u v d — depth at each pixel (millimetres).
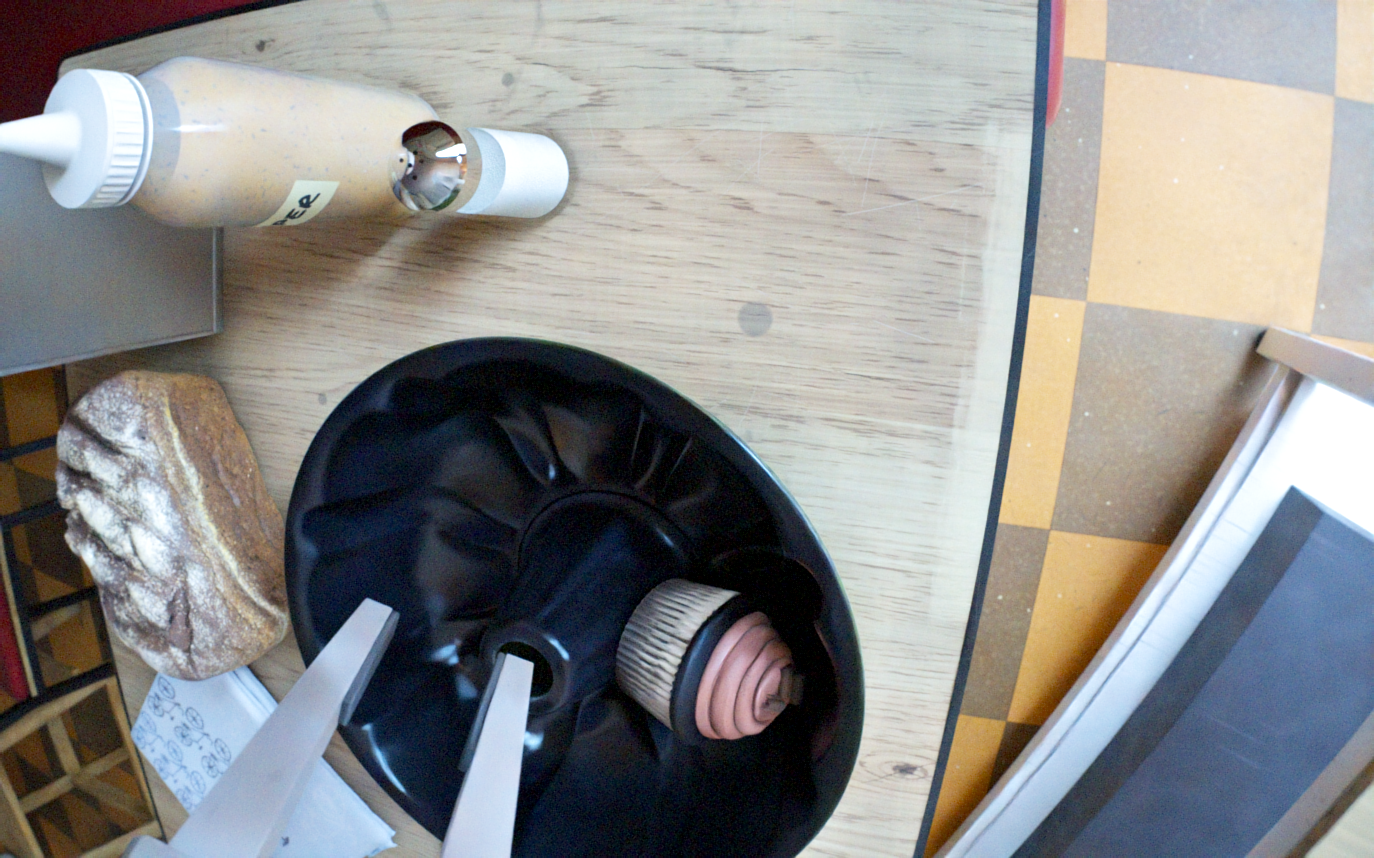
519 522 378
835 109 299
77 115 198
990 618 1083
